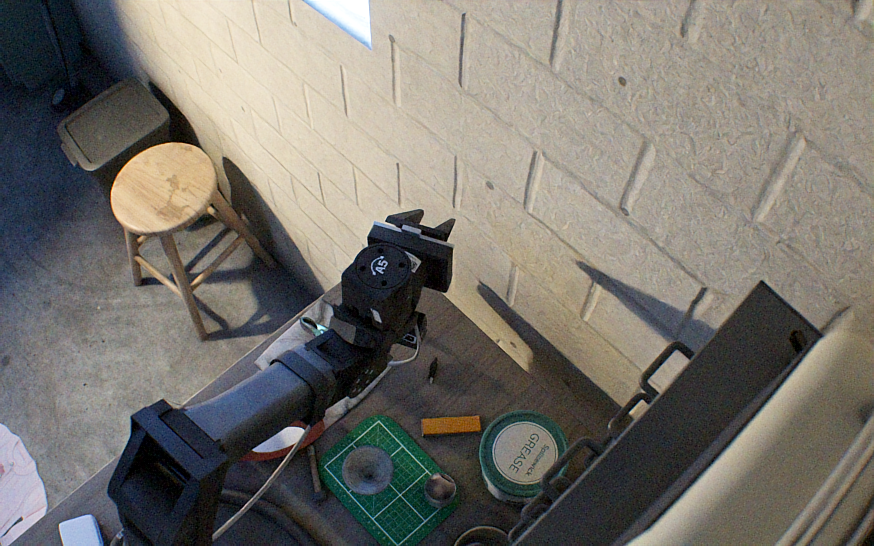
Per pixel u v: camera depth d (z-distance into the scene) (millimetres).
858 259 552
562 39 687
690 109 615
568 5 650
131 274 2192
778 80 517
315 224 1687
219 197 1881
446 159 1020
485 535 922
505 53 770
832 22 441
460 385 1060
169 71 1891
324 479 983
